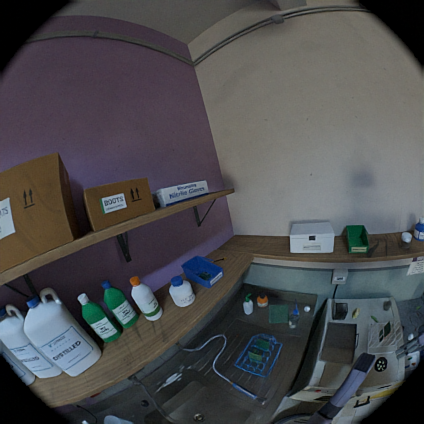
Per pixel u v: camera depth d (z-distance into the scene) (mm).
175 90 667
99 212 275
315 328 760
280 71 489
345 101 352
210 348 635
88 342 178
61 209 184
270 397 234
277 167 728
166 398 269
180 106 703
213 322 797
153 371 402
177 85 676
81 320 268
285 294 874
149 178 572
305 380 261
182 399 313
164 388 336
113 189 309
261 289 1009
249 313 865
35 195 131
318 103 454
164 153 632
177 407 263
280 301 893
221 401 320
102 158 407
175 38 597
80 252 334
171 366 486
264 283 1006
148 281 532
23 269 82
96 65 266
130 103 466
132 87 455
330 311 530
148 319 372
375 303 354
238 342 652
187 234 725
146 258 540
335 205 570
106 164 422
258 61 525
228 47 567
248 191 891
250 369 441
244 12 307
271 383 317
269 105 624
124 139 471
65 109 239
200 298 471
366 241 383
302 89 471
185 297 432
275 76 521
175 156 683
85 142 343
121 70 380
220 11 328
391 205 332
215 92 789
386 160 305
